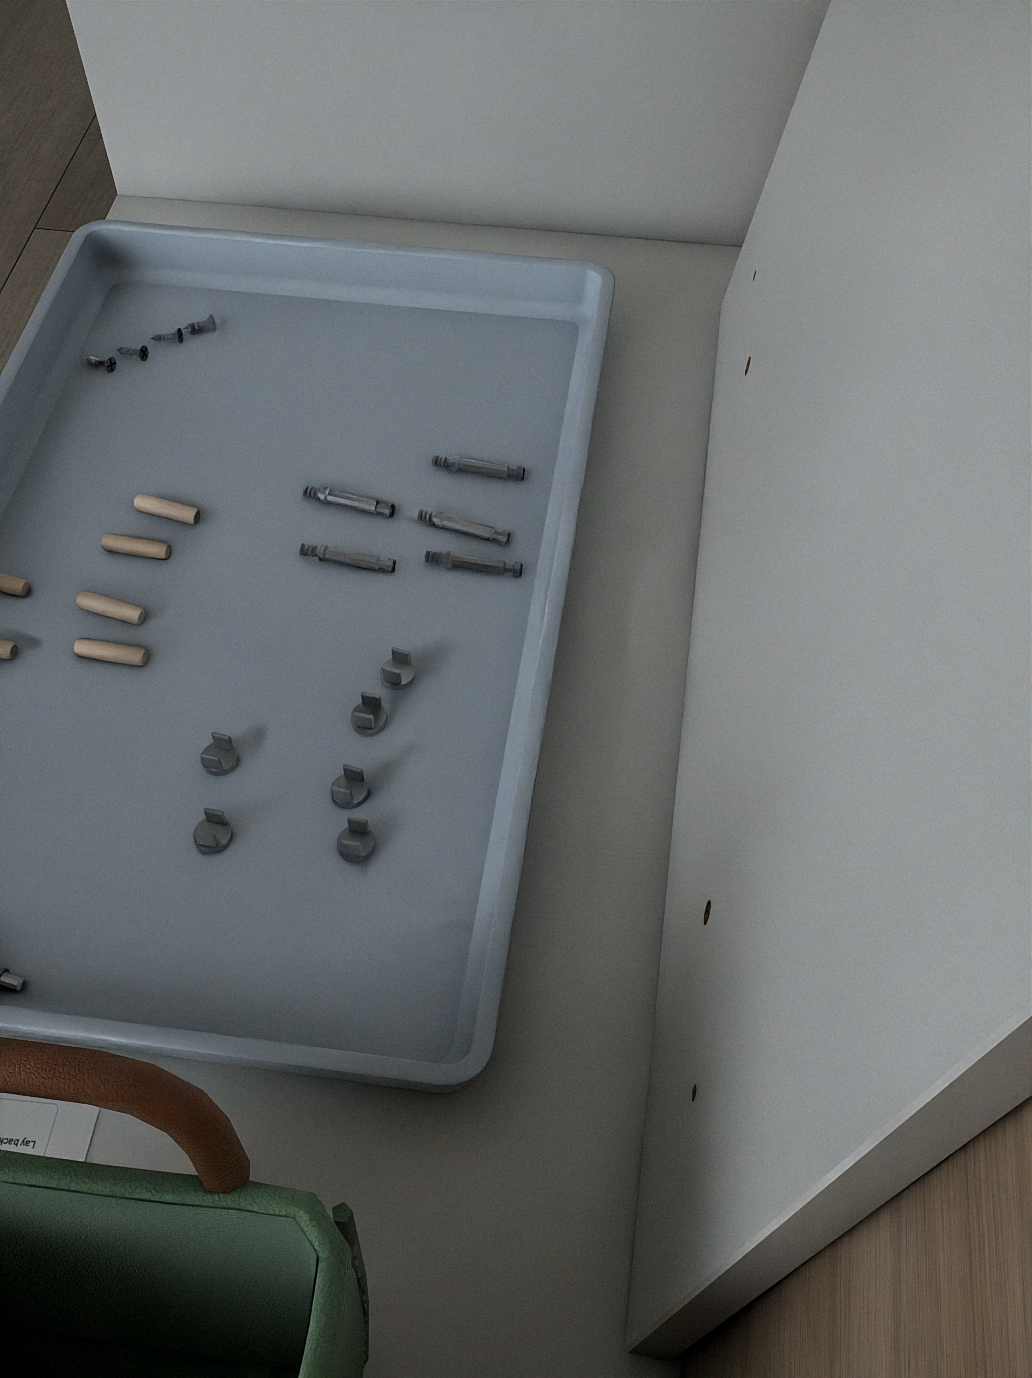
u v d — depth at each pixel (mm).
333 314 739
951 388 330
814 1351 336
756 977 389
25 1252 403
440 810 567
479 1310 463
